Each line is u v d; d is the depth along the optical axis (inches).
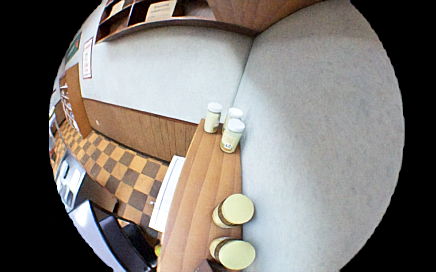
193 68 33.46
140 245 19.45
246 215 6.26
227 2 7.98
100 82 31.04
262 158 10.25
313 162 4.37
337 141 3.16
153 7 12.33
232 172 14.53
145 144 58.88
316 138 4.54
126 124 49.73
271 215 6.00
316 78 4.77
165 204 15.38
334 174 2.89
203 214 9.31
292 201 4.82
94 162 39.87
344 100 2.86
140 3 9.30
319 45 3.97
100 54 20.48
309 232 2.61
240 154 17.89
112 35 13.12
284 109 8.23
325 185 3.17
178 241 6.20
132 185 47.32
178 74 34.61
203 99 40.65
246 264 3.21
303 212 3.69
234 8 9.62
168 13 15.25
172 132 51.36
